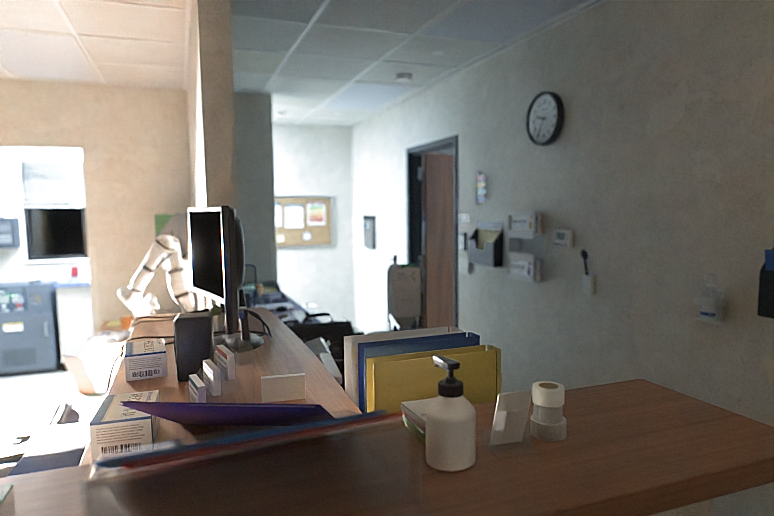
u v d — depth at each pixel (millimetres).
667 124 2383
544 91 3166
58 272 5724
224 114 2106
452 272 5272
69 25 2943
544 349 3278
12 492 670
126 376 1269
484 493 654
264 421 939
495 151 3683
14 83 4111
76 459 989
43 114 4193
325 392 1178
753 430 826
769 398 2019
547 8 2771
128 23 2938
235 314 1405
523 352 3484
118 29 3033
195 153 3062
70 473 716
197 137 2646
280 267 6536
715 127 2172
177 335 1243
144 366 1284
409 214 5115
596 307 2847
